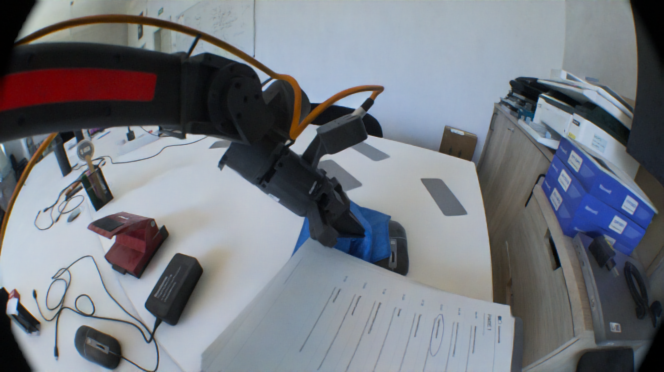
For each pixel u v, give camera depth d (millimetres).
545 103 546
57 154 462
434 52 1334
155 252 294
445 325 193
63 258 219
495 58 1122
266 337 182
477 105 1374
